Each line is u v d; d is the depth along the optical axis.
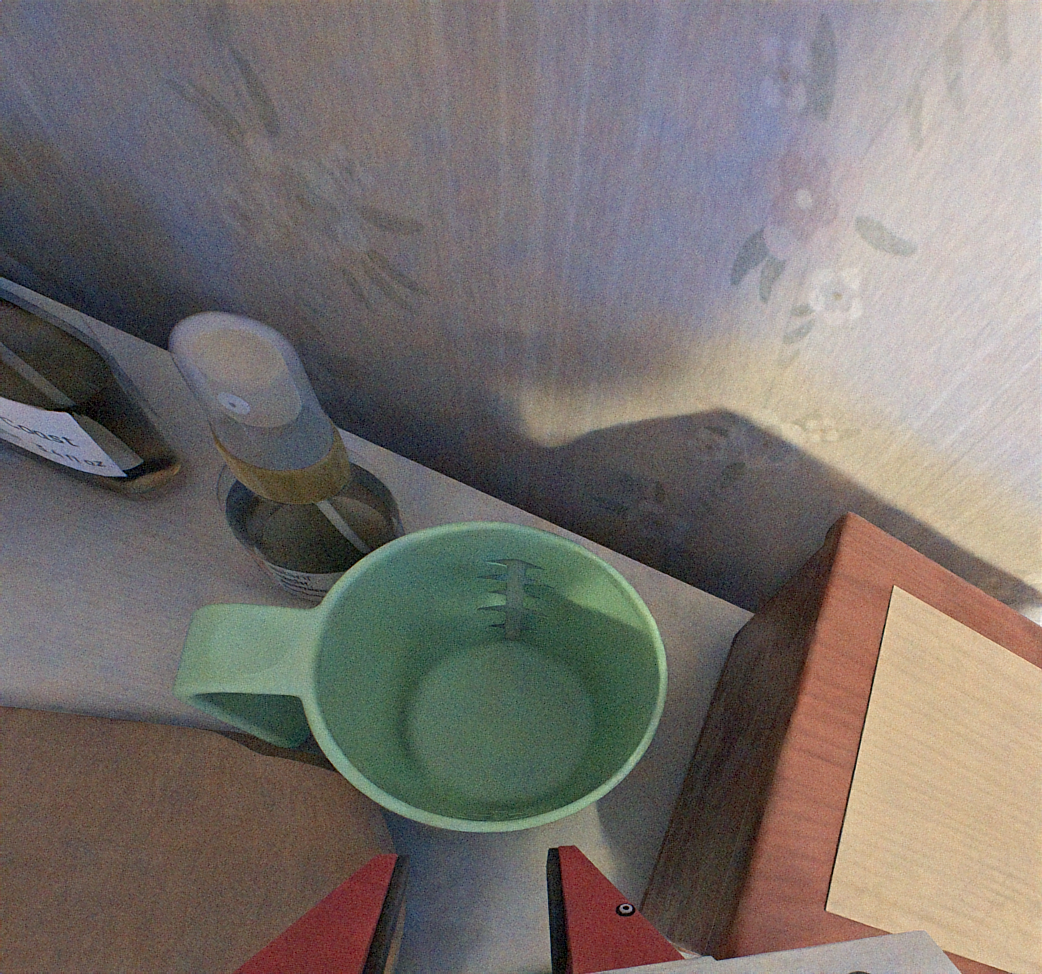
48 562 0.177
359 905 0.092
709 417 0.241
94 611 0.178
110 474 0.176
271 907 0.171
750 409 0.233
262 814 0.175
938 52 0.132
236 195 0.189
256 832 0.173
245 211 0.193
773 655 0.196
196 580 0.192
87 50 0.159
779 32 0.133
